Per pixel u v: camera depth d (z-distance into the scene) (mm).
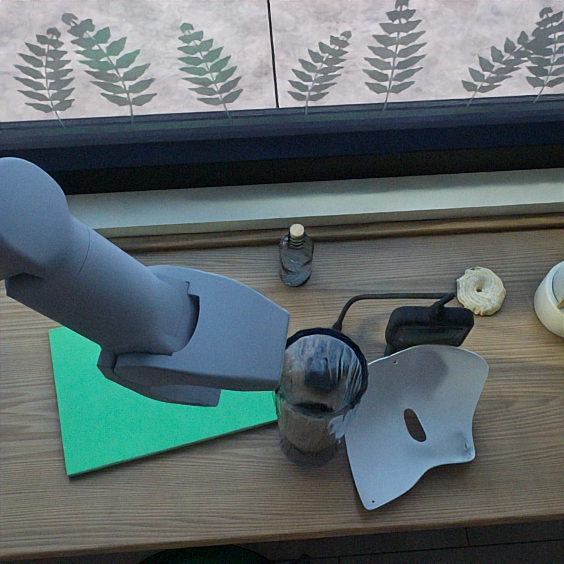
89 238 434
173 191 842
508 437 734
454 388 720
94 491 706
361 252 838
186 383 496
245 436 733
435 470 718
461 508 700
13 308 801
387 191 844
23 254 382
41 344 781
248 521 693
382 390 717
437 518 696
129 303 455
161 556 925
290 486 709
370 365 700
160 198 837
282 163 811
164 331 478
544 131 824
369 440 726
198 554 921
